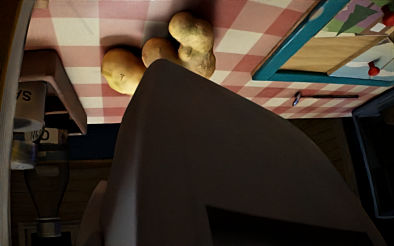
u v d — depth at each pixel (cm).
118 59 19.6
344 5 17.0
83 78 24.7
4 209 8.3
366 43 23.8
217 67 26.7
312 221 5.1
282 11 18.9
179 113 5.7
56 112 25.4
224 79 29.7
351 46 24.2
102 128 234.3
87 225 9.2
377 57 25.8
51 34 17.5
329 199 6.5
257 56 25.4
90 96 28.9
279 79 29.1
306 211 5.3
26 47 18.2
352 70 28.7
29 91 19.8
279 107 42.5
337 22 19.1
